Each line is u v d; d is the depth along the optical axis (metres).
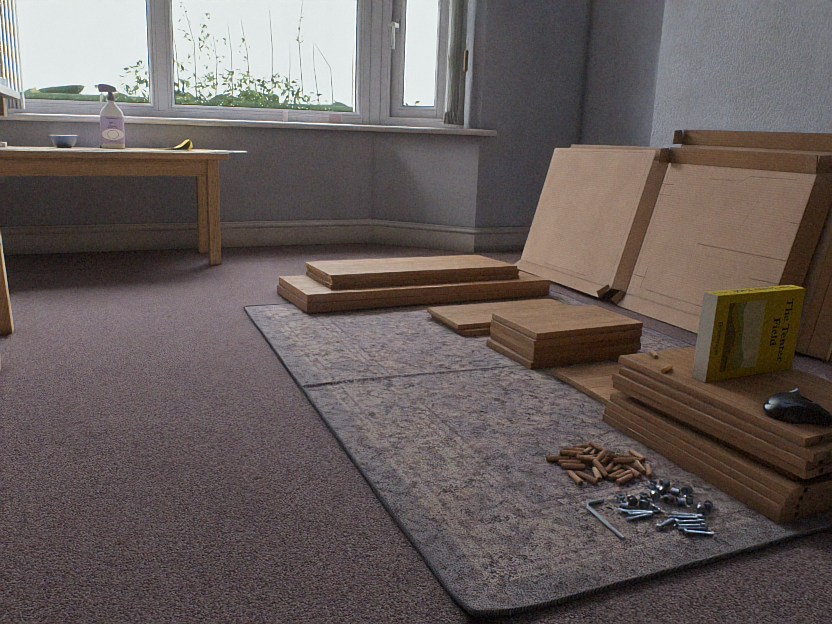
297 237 3.535
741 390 1.267
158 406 1.461
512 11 3.319
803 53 2.070
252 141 3.347
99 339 1.892
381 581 0.921
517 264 3.150
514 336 1.832
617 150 2.696
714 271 2.196
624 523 1.069
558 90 3.527
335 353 1.832
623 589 0.922
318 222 3.568
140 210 3.212
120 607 0.847
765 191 2.089
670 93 2.561
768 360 1.364
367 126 3.532
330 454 1.278
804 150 2.045
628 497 1.127
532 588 0.906
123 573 0.913
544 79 3.479
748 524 1.076
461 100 3.411
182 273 2.767
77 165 2.663
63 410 1.419
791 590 0.929
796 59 2.092
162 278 2.665
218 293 2.462
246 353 1.826
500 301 2.477
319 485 1.165
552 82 3.502
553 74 3.493
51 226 3.065
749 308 1.305
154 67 3.200
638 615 0.871
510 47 3.360
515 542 1.009
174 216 3.281
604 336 1.841
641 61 3.210
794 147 2.073
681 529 1.051
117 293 2.406
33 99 3.042
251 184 3.394
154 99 3.235
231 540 0.998
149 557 0.950
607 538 1.027
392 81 3.640
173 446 1.283
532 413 1.484
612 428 1.422
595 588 0.908
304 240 3.553
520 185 3.567
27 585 0.878
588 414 1.490
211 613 0.845
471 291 2.443
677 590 0.923
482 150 3.429
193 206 3.306
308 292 2.228
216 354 1.808
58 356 1.742
